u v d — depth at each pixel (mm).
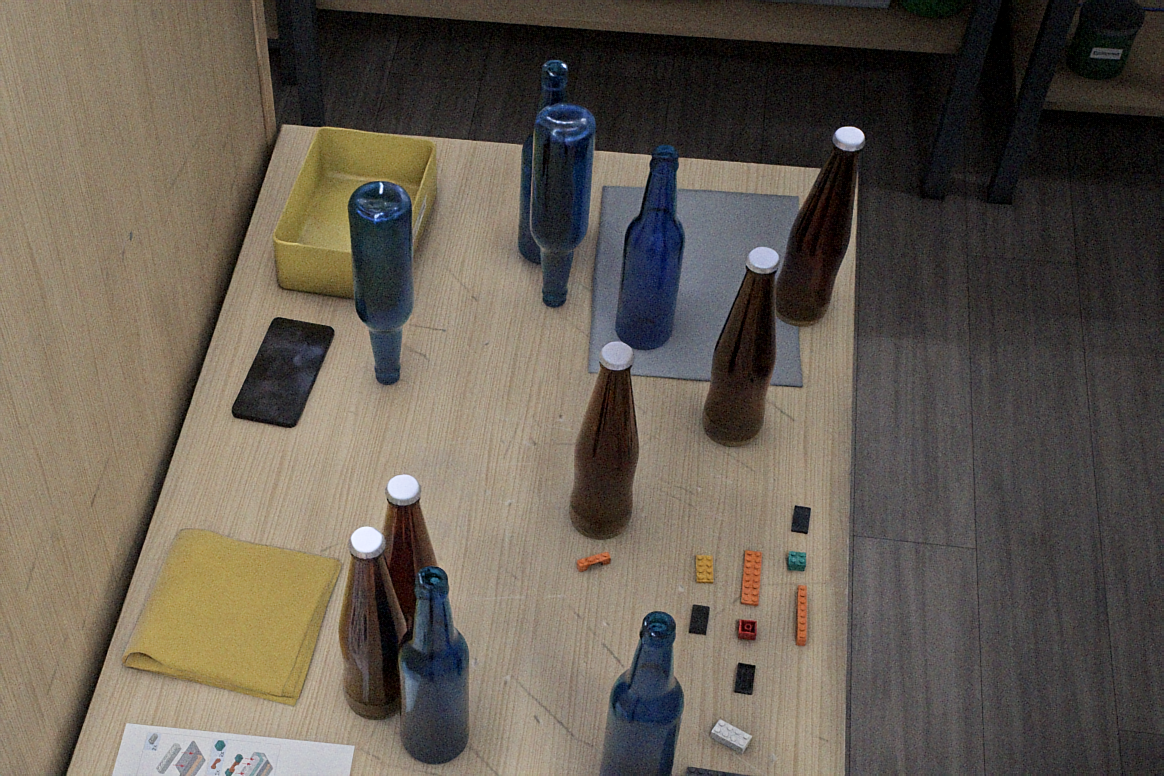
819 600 1614
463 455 1737
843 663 1571
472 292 1879
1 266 1261
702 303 1854
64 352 1418
